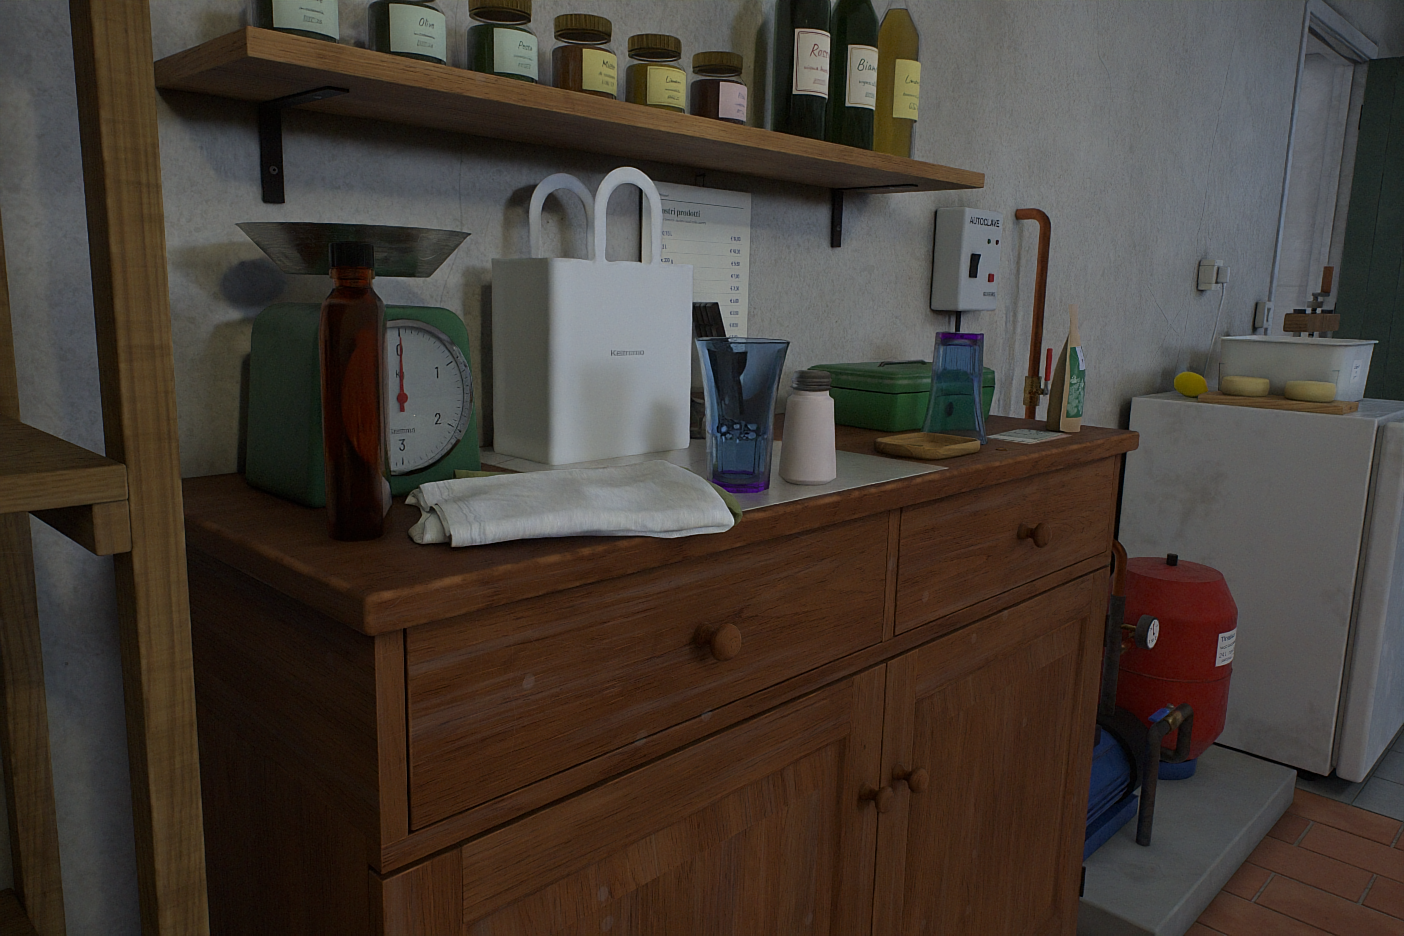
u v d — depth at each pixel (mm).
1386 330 3847
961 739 1231
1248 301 3156
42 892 872
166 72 865
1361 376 2497
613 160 1268
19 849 858
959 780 1242
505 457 1096
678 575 827
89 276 875
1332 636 2249
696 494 808
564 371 1046
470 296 1147
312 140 996
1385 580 2169
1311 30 3407
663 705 836
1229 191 2897
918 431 1396
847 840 1071
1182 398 2492
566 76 1059
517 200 1175
